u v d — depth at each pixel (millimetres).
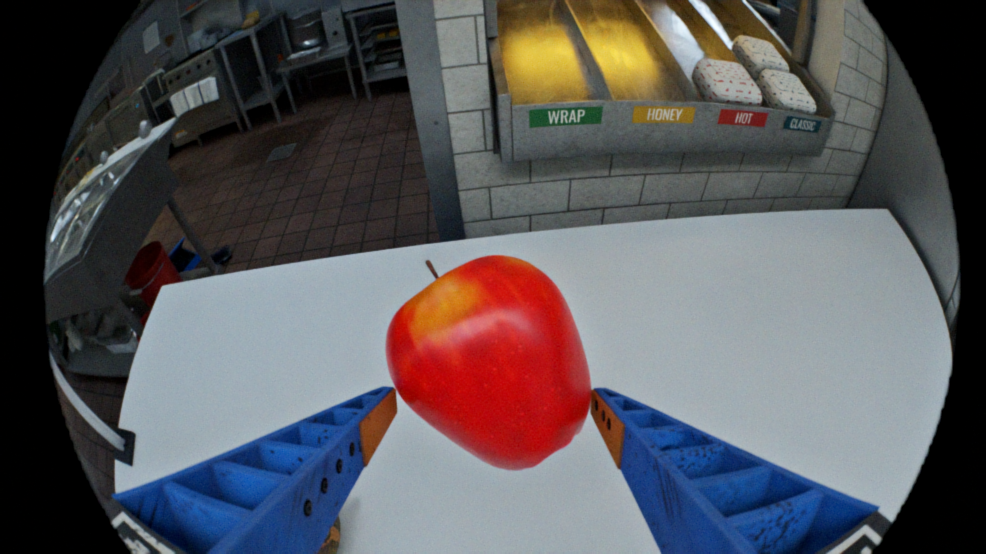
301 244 1843
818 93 609
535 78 669
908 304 463
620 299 519
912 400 343
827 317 472
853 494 294
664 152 661
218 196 2247
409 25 482
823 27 517
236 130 2986
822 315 475
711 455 83
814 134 633
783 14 927
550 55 697
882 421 344
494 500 362
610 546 323
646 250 576
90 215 742
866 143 681
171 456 373
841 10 414
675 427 101
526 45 710
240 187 2282
